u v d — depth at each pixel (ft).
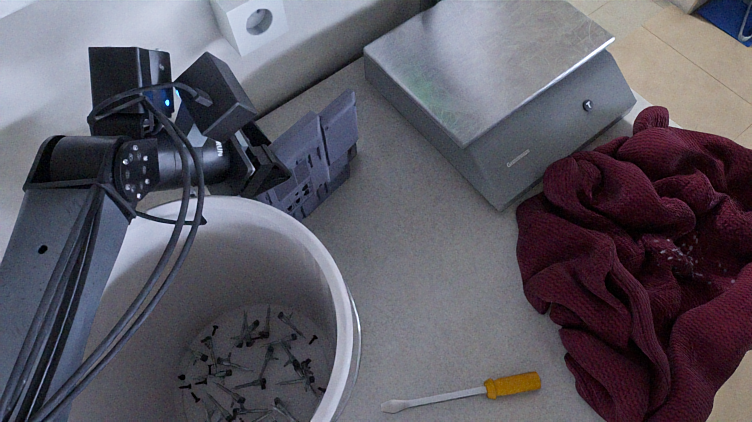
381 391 2.233
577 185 2.388
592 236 2.304
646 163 2.427
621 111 2.702
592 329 2.152
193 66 1.563
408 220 2.591
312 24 2.672
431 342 2.323
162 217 1.674
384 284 2.445
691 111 6.467
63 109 2.109
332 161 2.413
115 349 0.974
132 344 1.921
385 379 2.255
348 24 2.850
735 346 2.058
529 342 2.317
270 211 1.656
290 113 2.892
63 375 1.083
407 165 2.733
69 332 1.018
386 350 2.310
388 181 2.692
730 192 2.416
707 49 6.911
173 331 2.161
